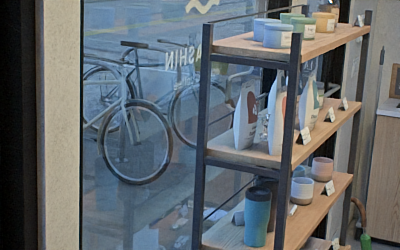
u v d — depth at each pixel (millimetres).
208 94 1926
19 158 1342
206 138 1962
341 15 3852
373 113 4688
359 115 2726
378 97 4374
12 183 1364
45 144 1365
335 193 2553
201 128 1945
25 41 1290
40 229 1418
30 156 1358
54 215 1432
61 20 1350
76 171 1484
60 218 1455
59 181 1430
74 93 1431
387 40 4543
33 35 1309
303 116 2194
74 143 1460
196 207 2008
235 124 1975
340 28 2487
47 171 1385
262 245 2058
